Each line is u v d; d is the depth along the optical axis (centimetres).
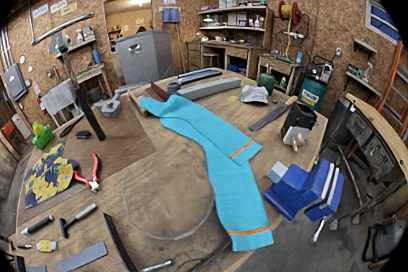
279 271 47.9
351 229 46.5
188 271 12.5
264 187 22.0
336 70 98.6
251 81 62.3
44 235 10.2
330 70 93.6
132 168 26.2
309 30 101.0
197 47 232.1
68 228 14.0
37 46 69.2
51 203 16.5
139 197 21.4
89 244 13.2
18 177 81.9
